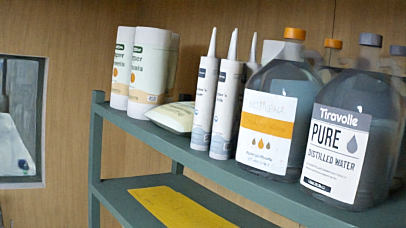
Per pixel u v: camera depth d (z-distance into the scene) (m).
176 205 1.153
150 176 1.415
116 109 1.138
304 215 0.524
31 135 4.695
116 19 1.820
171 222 1.023
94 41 1.751
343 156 0.512
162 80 1.060
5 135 5.540
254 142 0.657
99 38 1.768
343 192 0.504
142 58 1.030
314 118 0.571
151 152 1.726
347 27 0.961
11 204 1.495
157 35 1.030
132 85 1.048
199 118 0.796
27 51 1.512
